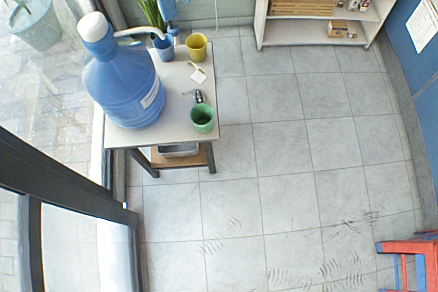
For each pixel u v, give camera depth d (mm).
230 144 1679
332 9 1542
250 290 1436
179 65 1124
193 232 1534
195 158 1449
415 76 1514
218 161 1650
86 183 1173
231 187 1605
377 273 1435
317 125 1707
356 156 1646
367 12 1603
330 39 1804
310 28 1830
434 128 1387
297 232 1525
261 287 1439
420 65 1444
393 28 1655
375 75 1813
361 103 1749
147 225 1546
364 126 1702
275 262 1479
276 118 1723
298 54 1858
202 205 1578
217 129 1042
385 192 1577
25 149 751
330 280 1438
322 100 1756
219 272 1468
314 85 1788
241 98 1764
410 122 1633
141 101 879
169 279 1457
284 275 1456
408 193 1569
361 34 1823
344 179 1607
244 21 1895
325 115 1726
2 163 521
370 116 1722
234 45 1882
